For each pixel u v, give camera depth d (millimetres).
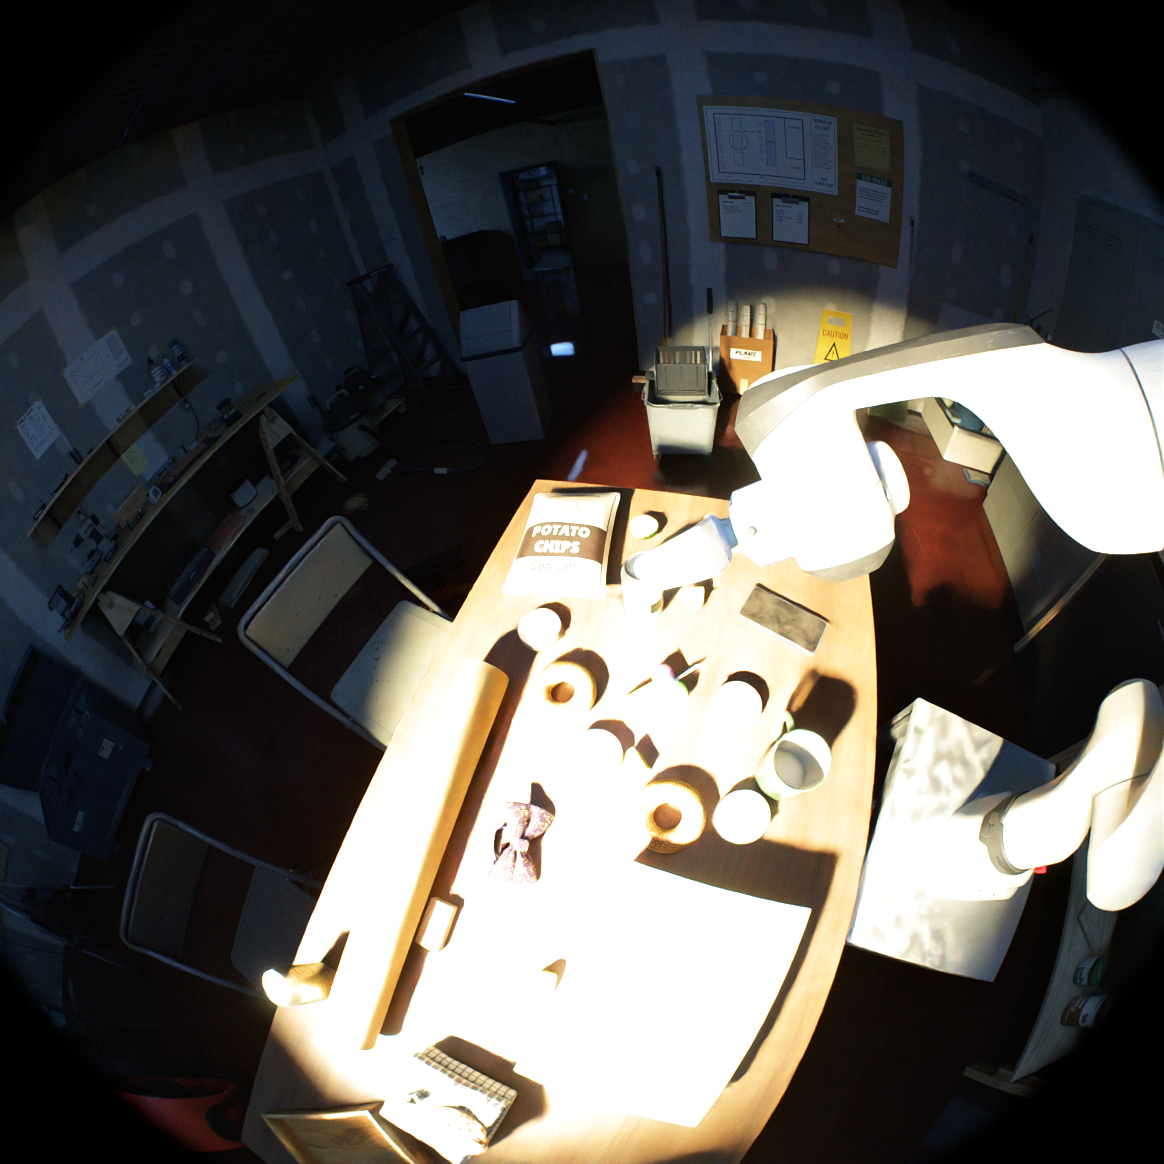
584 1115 204
